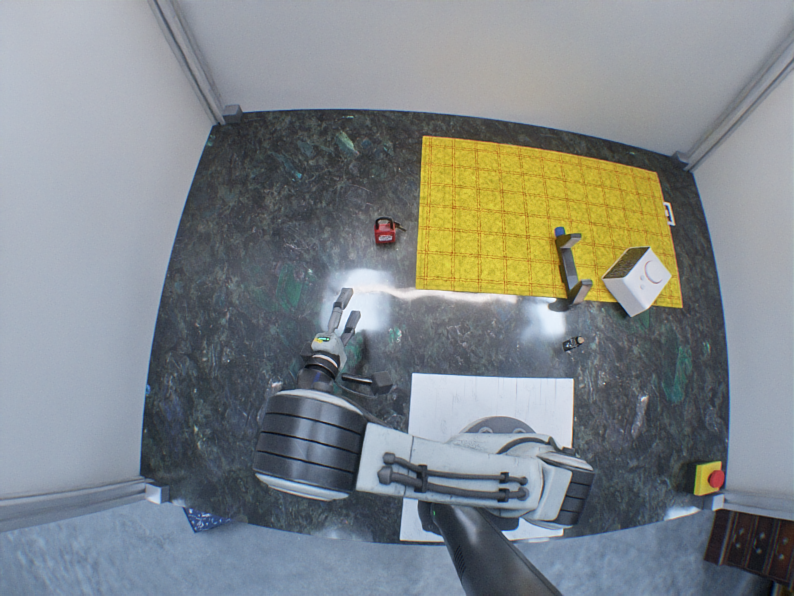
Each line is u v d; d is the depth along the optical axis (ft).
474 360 2.334
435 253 2.519
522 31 1.995
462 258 2.509
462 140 2.789
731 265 2.315
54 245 1.385
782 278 1.724
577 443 2.168
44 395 1.313
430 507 1.462
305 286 2.473
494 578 0.619
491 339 2.370
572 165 2.739
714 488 1.844
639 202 2.656
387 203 2.642
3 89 0.842
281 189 2.685
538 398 2.230
